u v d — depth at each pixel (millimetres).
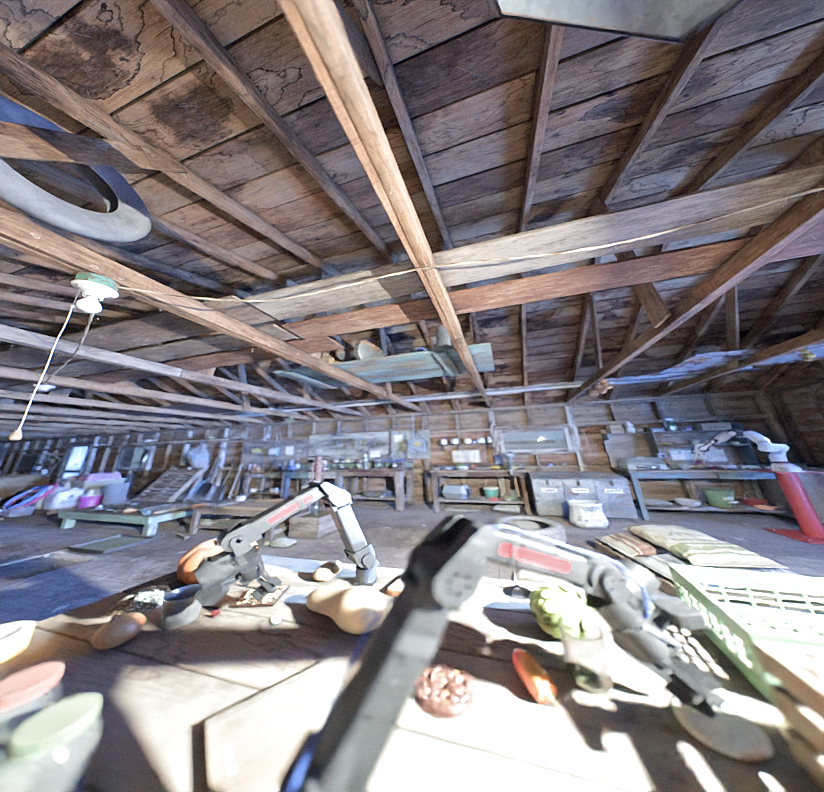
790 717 316
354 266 2882
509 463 3842
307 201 1851
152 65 1042
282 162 1528
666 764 320
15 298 2741
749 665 429
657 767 317
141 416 5019
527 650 506
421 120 1362
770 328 3105
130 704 418
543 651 502
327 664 471
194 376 2497
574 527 3074
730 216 947
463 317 3413
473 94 1268
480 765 325
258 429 6314
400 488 4233
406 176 1715
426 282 1140
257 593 625
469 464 4599
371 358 2330
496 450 4561
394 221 833
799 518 2616
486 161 1661
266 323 3832
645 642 371
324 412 5670
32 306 3096
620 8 486
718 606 476
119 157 1183
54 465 8201
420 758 334
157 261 2402
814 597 1437
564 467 4195
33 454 8553
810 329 3055
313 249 2465
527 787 302
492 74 1187
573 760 327
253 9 919
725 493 3206
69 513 3645
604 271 1224
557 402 4571
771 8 1053
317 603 628
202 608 675
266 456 5881
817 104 1490
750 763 319
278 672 471
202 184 1576
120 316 3507
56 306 2995
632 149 1599
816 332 1946
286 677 460
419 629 282
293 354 1976
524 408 4632
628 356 2167
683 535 1941
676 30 509
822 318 2930
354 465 5084
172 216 1870
